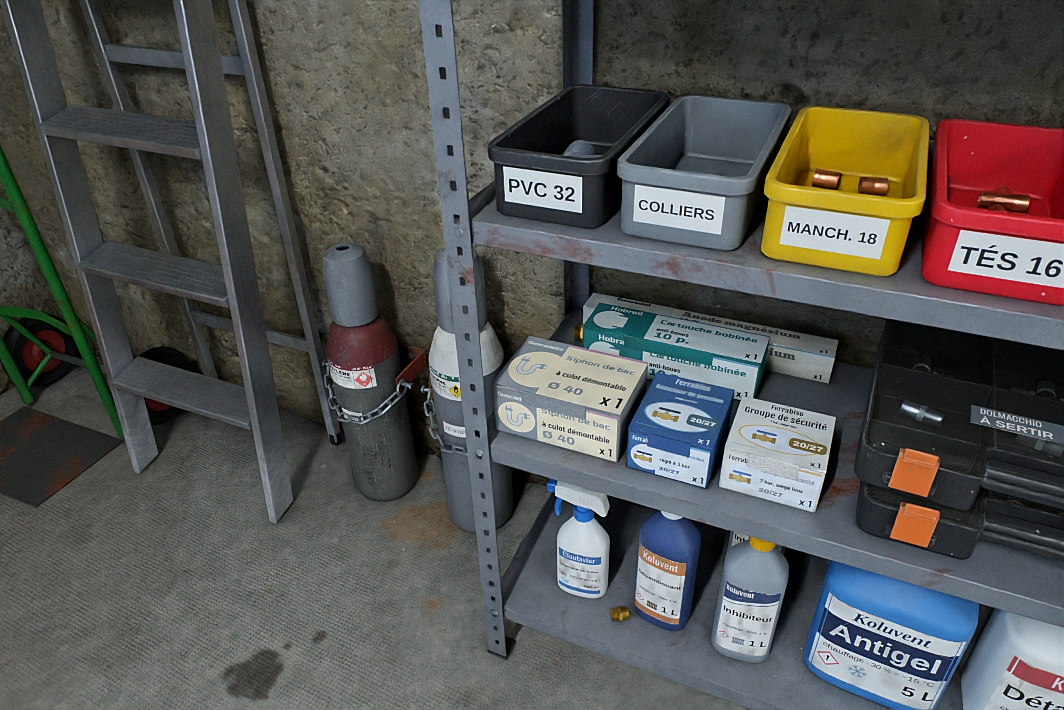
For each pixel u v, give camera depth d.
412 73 1.228
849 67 0.971
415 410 1.694
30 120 1.701
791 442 0.927
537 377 1.026
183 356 1.879
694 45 1.030
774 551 1.046
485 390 1.355
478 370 0.964
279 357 1.807
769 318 1.216
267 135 1.364
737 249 0.770
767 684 1.124
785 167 0.791
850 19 0.941
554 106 0.949
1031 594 0.819
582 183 0.788
